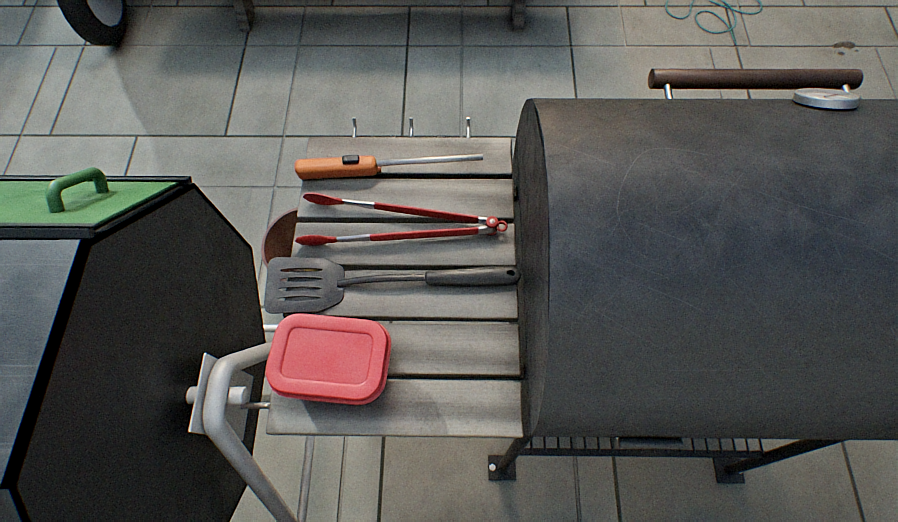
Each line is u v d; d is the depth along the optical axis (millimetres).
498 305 681
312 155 776
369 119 1814
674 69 719
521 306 700
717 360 492
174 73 1905
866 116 551
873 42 1931
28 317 492
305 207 741
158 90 1874
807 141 519
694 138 523
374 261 707
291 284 686
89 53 1947
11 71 1915
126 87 1881
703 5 2013
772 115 554
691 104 585
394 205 714
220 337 815
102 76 1902
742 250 477
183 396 707
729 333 484
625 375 502
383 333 600
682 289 477
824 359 489
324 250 715
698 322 482
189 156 1761
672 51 1923
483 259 707
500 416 626
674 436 594
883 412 527
